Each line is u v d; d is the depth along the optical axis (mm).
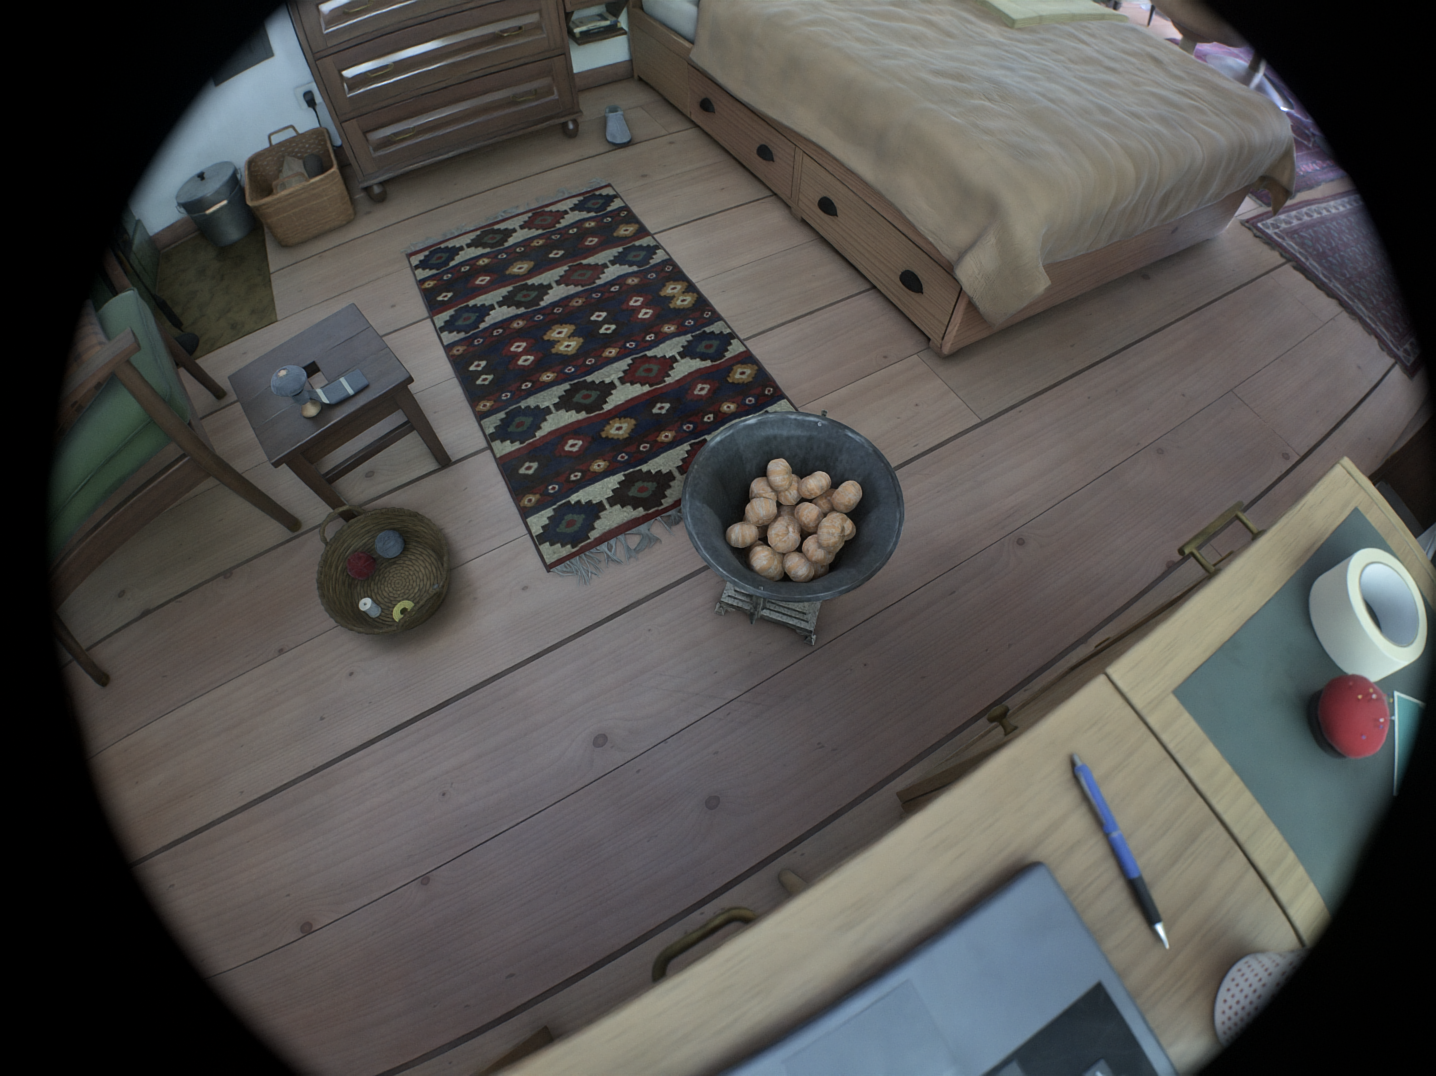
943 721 1172
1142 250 1750
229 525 1351
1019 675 1219
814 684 1204
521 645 1230
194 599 1254
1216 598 486
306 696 1162
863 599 1296
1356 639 430
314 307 1726
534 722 1155
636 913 1000
